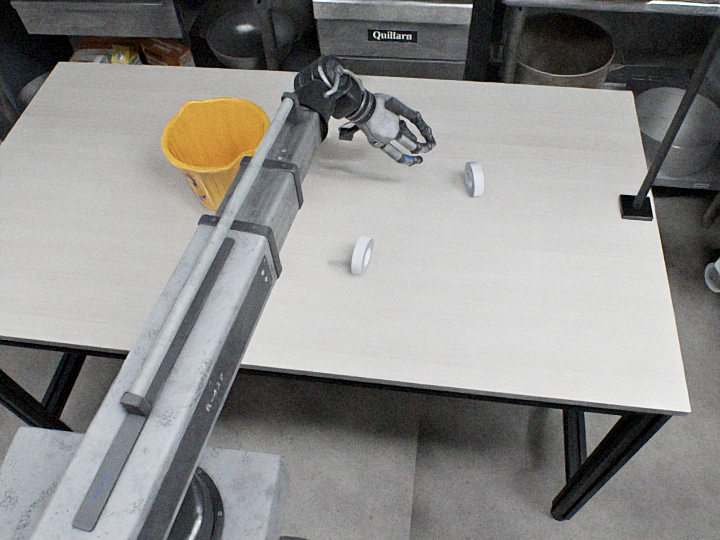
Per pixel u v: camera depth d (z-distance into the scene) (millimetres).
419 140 1361
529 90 1447
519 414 1800
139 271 1180
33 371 1953
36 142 1416
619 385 999
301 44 2512
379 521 1641
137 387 592
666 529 1593
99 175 1341
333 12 1504
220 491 712
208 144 1260
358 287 1136
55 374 1692
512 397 1013
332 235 1212
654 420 1046
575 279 1126
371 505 1667
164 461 581
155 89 1512
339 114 1004
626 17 2302
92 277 1176
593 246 1169
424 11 1469
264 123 1157
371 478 1710
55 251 1219
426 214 1233
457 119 1397
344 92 957
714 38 892
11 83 2299
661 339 1045
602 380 1006
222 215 720
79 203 1294
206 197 1188
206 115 1217
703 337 1921
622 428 1145
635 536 1587
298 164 848
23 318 1127
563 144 1335
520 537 1600
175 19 1740
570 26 1950
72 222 1263
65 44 2617
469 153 1331
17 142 1419
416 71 1641
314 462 1743
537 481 1684
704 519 1603
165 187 1310
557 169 1292
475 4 2347
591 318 1076
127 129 1427
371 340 1069
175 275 705
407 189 1276
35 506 709
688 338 1921
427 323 1085
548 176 1281
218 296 686
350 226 1223
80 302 1143
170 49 2295
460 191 1266
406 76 1659
